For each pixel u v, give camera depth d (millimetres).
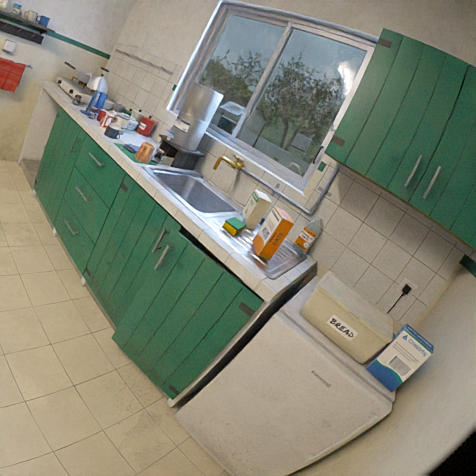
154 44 2356
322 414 663
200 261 1053
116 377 1187
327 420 645
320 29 1504
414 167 827
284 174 1588
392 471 292
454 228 726
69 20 2334
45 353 1131
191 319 1064
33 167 2602
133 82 2462
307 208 1403
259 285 922
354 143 1022
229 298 981
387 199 1142
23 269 1553
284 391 769
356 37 1353
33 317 1287
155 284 1166
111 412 992
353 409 604
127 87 2511
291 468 655
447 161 771
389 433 467
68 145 1910
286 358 793
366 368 696
